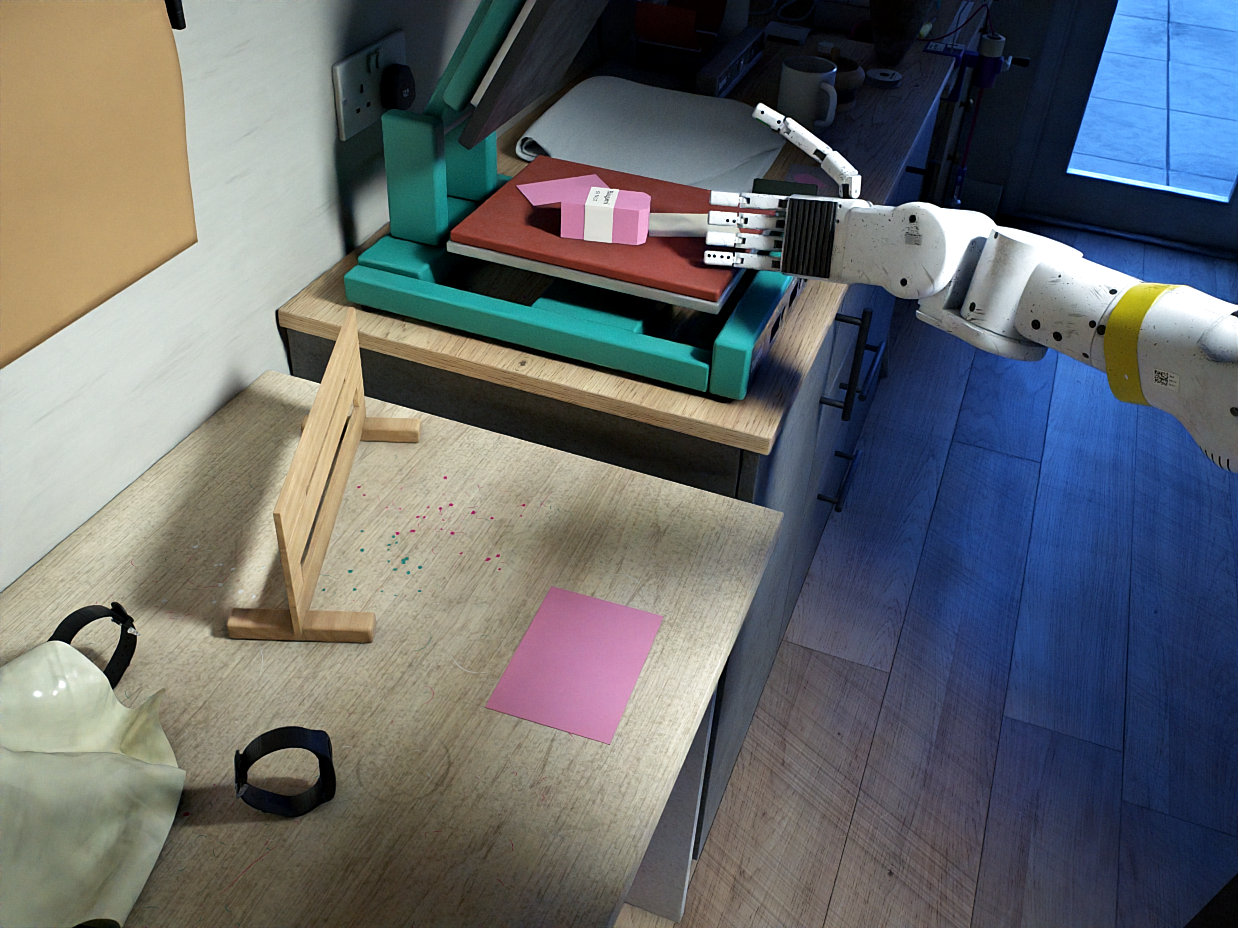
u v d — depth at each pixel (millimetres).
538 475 1150
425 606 998
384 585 1016
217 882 781
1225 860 1692
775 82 1924
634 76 1855
